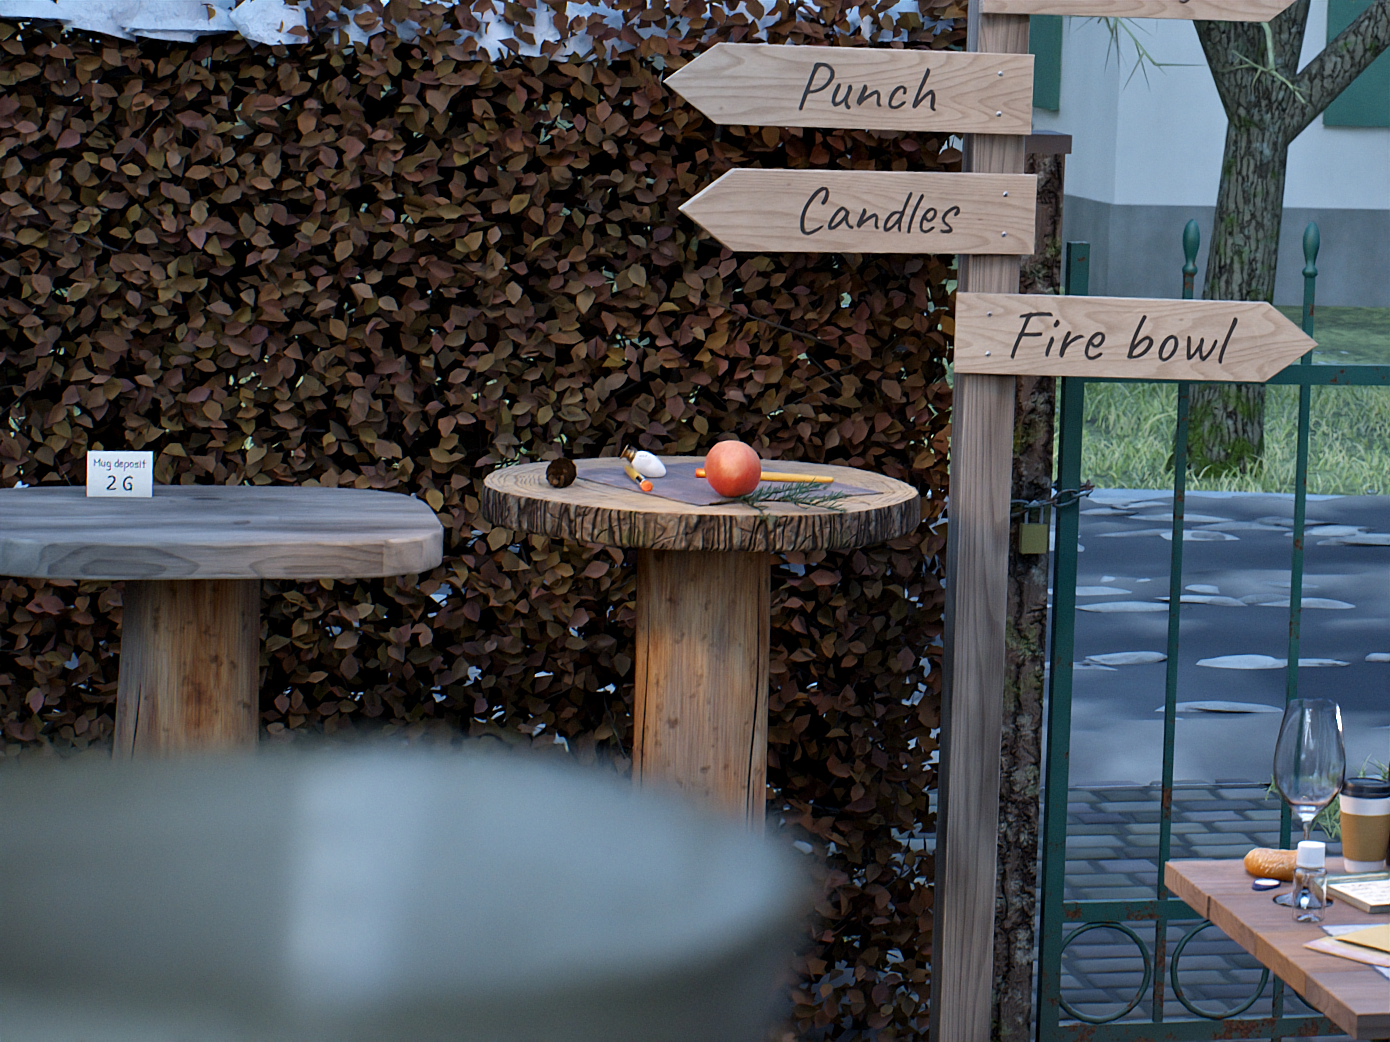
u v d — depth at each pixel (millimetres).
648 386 6629
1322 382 6658
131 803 456
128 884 454
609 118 6318
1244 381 6275
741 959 384
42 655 6216
